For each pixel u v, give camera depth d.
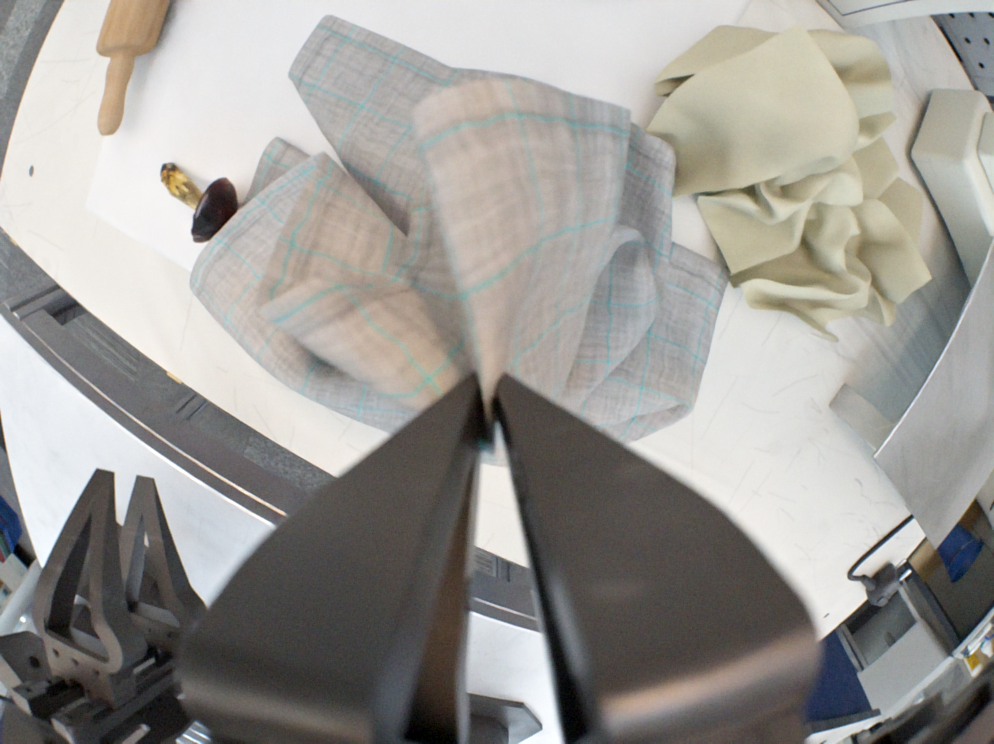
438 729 0.055
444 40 0.167
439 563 0.051
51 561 0.096
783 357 0.231
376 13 0.159
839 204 0.147
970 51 0.098
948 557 1.261
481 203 0.078
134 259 0.206
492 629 0.341
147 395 0.310
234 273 0.195
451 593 0.066
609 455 0.056
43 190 0.179
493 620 0.336
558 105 0.098
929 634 1.084
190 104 0.172
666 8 0.155
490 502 0.272
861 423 0.211
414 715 0.056
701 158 0.171
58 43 0.129
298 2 0.153
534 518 0.053
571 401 0.215
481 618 0.334
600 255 0.141
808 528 0.292
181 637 0.150
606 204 0.128
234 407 0.247
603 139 0.117
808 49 0.102
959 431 0.183
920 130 0.152
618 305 0.197
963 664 0.925
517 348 0.105
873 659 1.619
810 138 0.117
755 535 0.291
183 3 0.142
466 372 0.104
